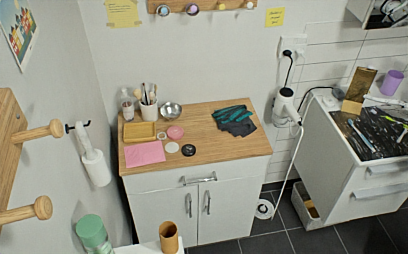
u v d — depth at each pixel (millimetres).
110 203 1265
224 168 1366
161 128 1400
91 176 865
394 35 1485
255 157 1356
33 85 579
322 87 1612
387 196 1569
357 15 1268
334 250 1932
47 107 642
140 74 1355
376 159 1306
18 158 440
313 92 1593
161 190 1383
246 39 1343
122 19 1176
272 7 1266
